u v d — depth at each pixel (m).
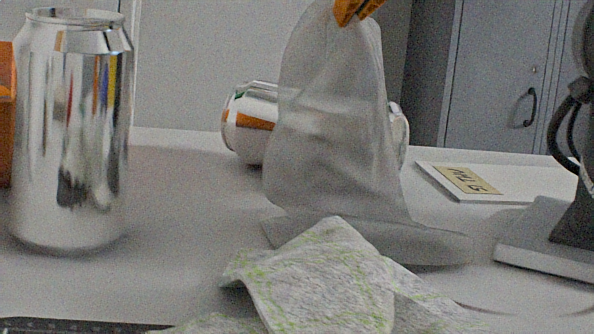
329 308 0.387
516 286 0.538
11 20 1.205
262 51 2.724
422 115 2.749
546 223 0.618
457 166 0.775
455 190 0.706
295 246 0.450
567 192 0.733
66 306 0.452
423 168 0.759
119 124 0.504
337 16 0.625
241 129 0.694
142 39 2.684
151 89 2.726
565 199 0.713
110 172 0.506
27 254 0.509
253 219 0.606
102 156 0.499
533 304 0.514
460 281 0.538
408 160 0.790
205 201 0.631
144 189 0.642
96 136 0.494
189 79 2.728
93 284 0.481
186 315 0.458
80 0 1.210
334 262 0.411
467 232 0.624
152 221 0.582
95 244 0.511
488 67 2.552
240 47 2.716
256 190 0.666
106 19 0.519
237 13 2.688
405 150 0.699
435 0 2.677
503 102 2.585
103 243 0.515
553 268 0.557
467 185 0.721
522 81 2.575
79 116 0.486
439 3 2.637
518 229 0.600
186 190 0.650
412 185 0.719
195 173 0.691
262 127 0.686
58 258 0.509
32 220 0.501
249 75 2.740
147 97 2.732
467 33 2.518
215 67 2.725
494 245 0.604
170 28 2.683
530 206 0.653
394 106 0.673
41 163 0.491
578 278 0.552
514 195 0.709
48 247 0.505
